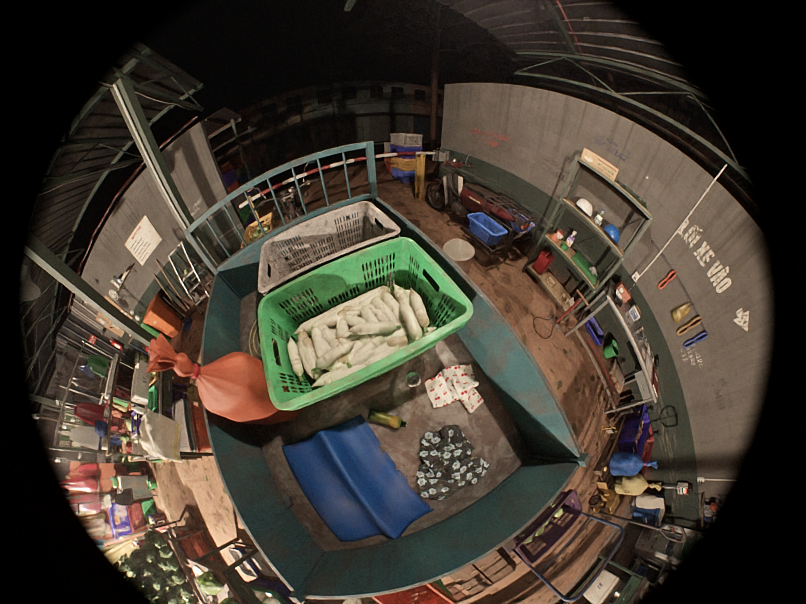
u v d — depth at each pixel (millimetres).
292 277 657
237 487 235
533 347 1519
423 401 713
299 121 6076
